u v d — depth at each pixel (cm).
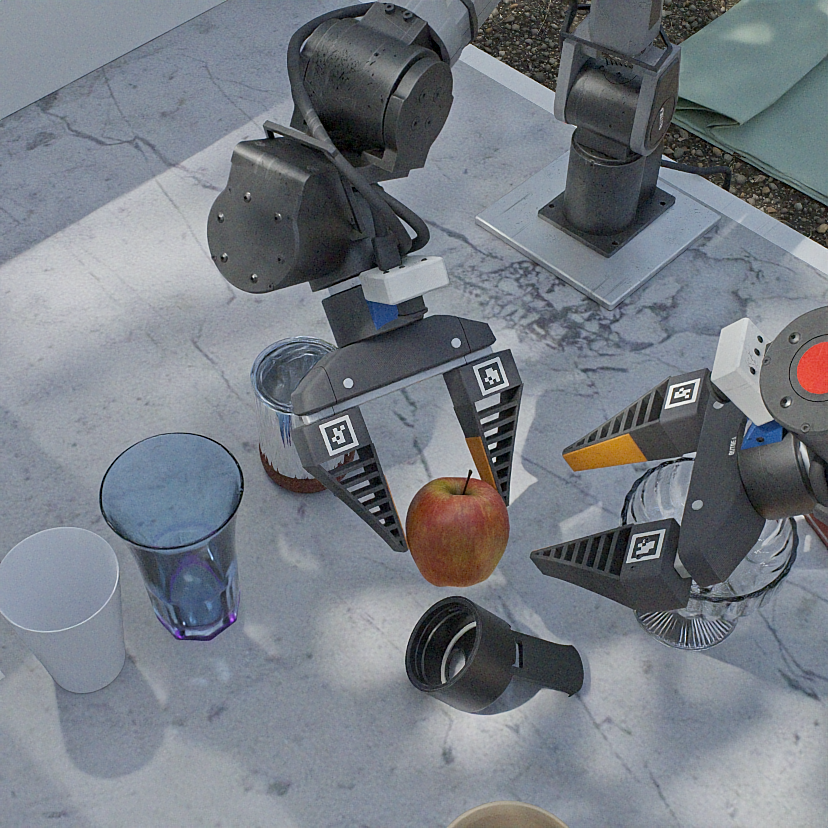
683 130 261.5
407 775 83.3
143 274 111.7
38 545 82.8
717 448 65.0
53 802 82.0
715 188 119.8
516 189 117.7
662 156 122.6
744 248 114.3
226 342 106.8
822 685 87.5
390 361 74.0
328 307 74.2
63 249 113.6
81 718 85.6
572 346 106.8
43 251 113.4
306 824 81.2
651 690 87.2
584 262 111.8
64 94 127.4
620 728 85.4
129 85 128.4
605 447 72.2
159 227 115.5
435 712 86.1
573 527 95.5
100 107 126.2
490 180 119.8
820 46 268.8
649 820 81.5
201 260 112.9
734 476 62.8
